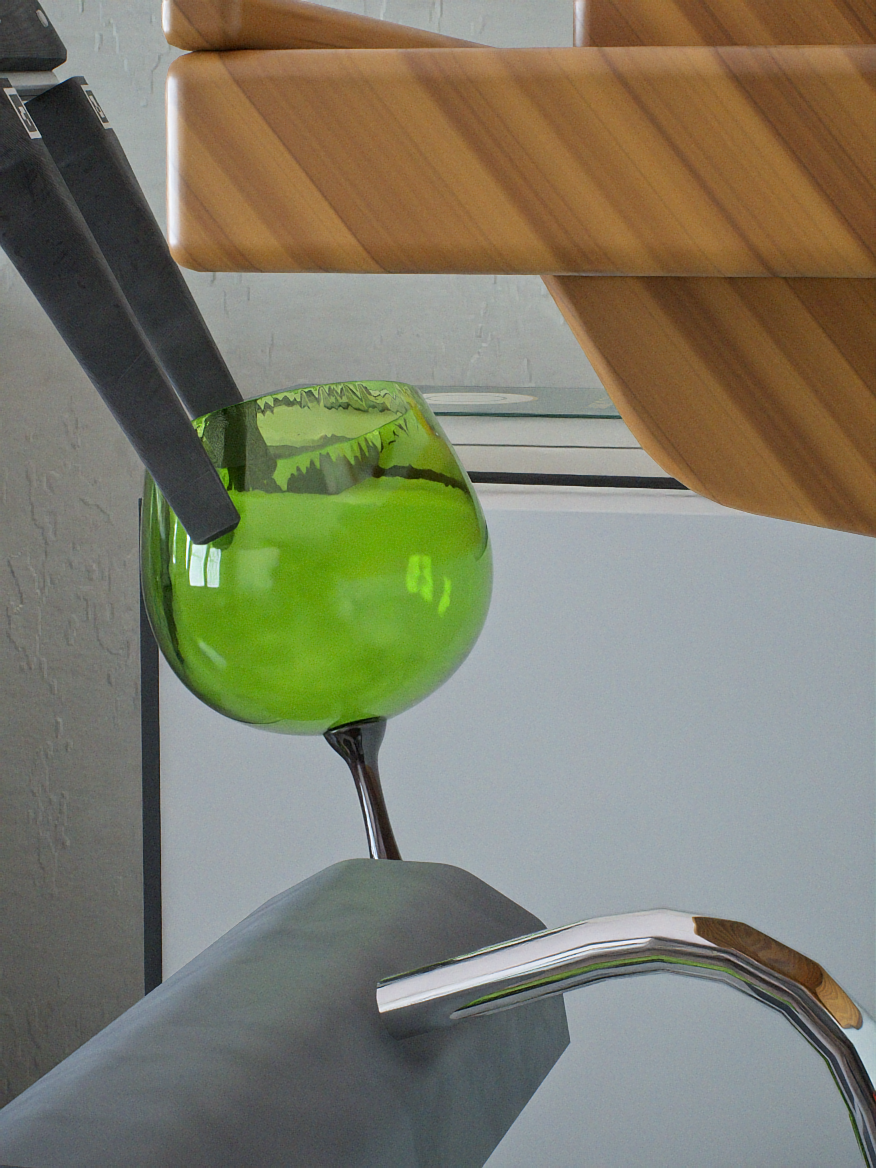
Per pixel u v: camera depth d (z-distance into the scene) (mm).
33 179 773
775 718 1038
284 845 1081
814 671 1033
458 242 252
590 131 248
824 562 1027
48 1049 1604
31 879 1592
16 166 771
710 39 327
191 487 804
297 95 253
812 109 244
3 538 1568
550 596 1048
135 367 795
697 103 246
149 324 900
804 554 1028
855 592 1026
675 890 1054
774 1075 1057
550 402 1204
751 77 244
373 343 1508
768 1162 1062
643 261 249
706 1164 1066
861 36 322
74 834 1583
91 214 895
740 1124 1062
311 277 1510
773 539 1029
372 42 301
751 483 298
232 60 255
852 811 1038
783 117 244
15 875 1594
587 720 1052
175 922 1094
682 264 248
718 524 1033
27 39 833
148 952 1097
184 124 256
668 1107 1066
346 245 254
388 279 1501
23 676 1577
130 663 1562
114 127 1523
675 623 1041
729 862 1049
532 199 250
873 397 294
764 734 1040
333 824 1076
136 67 1516
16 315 1549
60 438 1553
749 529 1031
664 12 328
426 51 252
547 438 1148
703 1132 1065
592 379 1485
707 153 246
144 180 1523
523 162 250
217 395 903
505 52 250
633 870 1056
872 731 1032
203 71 255
